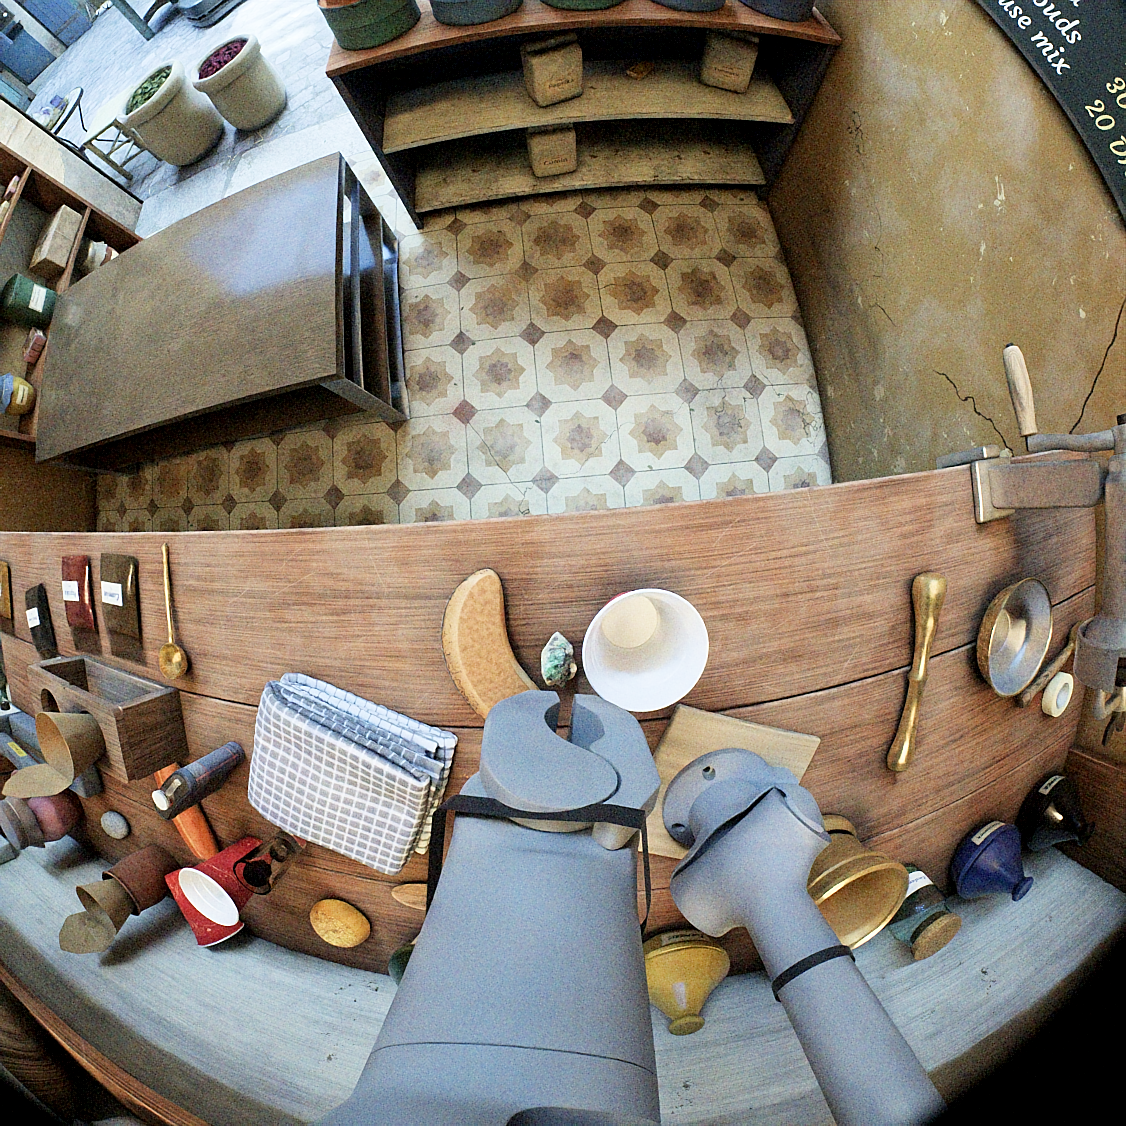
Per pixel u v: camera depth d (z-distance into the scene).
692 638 0.285
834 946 0.117
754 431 1.170
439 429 1.310
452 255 1.377
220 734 0.426
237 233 1.001
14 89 2.470
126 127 1.461
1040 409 0.384
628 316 1.266
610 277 1.289
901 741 0.294
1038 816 0.195
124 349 1.027
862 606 0.342
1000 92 0.272
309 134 1.576
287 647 0.425
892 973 0.179
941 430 0.644
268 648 0.428
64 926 0.218
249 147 1.634
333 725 0.346
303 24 1.768
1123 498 0.133
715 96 0.915
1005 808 0.248
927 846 0.272
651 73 0.952
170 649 0.440
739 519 0.375
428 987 0.061
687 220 1.274
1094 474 0.172
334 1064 0.191
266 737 0.349
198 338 0.974
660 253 1.274
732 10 0.621
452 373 1.326
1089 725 0.212
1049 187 0.263
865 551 0.349
